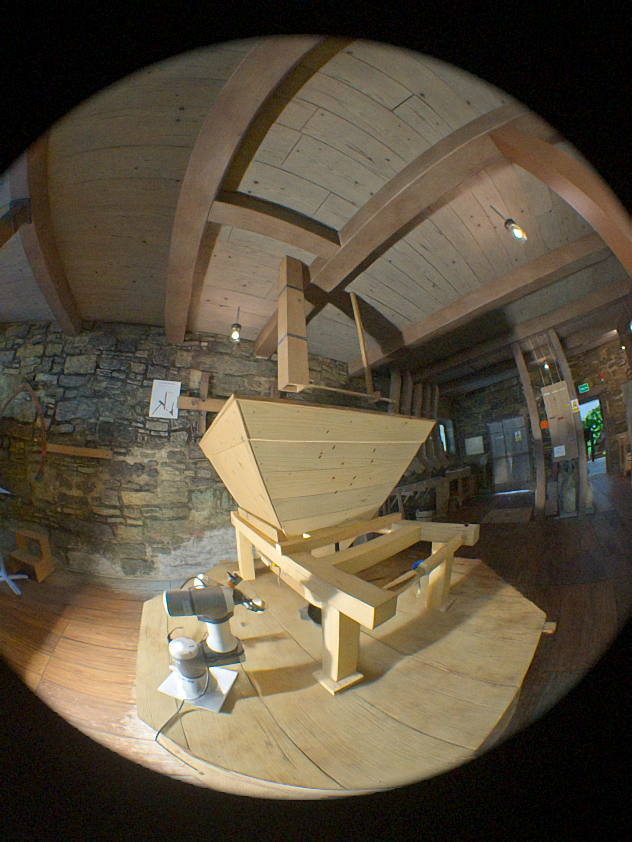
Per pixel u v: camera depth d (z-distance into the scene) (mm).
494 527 2477
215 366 2763
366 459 928
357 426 829
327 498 892
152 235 1191
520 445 4120
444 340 3098
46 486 1324
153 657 347
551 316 1698
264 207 1098
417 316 2572
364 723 152
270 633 651
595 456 3100
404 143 546
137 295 1841
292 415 689
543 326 1867
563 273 845
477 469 5255
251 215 1074
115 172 468
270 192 1055
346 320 2750
